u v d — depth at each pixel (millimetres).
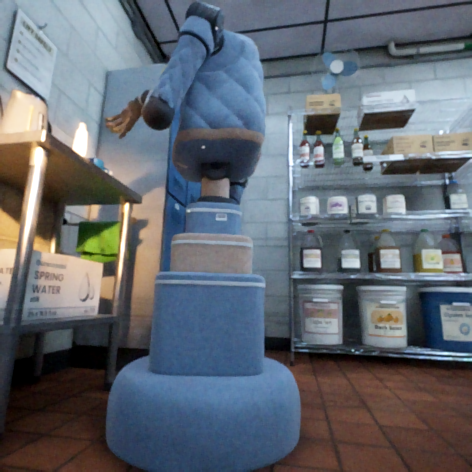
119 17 2185
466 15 2430
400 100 2168
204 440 688
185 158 1029
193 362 830
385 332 1891
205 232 983
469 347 1805
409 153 2032
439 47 2594
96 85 1919
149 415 721
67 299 1129
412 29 2567
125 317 1654
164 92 871
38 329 919
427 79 2622
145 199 1780
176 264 934
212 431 695
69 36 1689
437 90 2587
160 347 847
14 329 840
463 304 1829
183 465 680
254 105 976
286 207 2612
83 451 777
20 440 825
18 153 989
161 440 698
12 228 1333
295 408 855
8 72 1322
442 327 1863
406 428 975
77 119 1745
